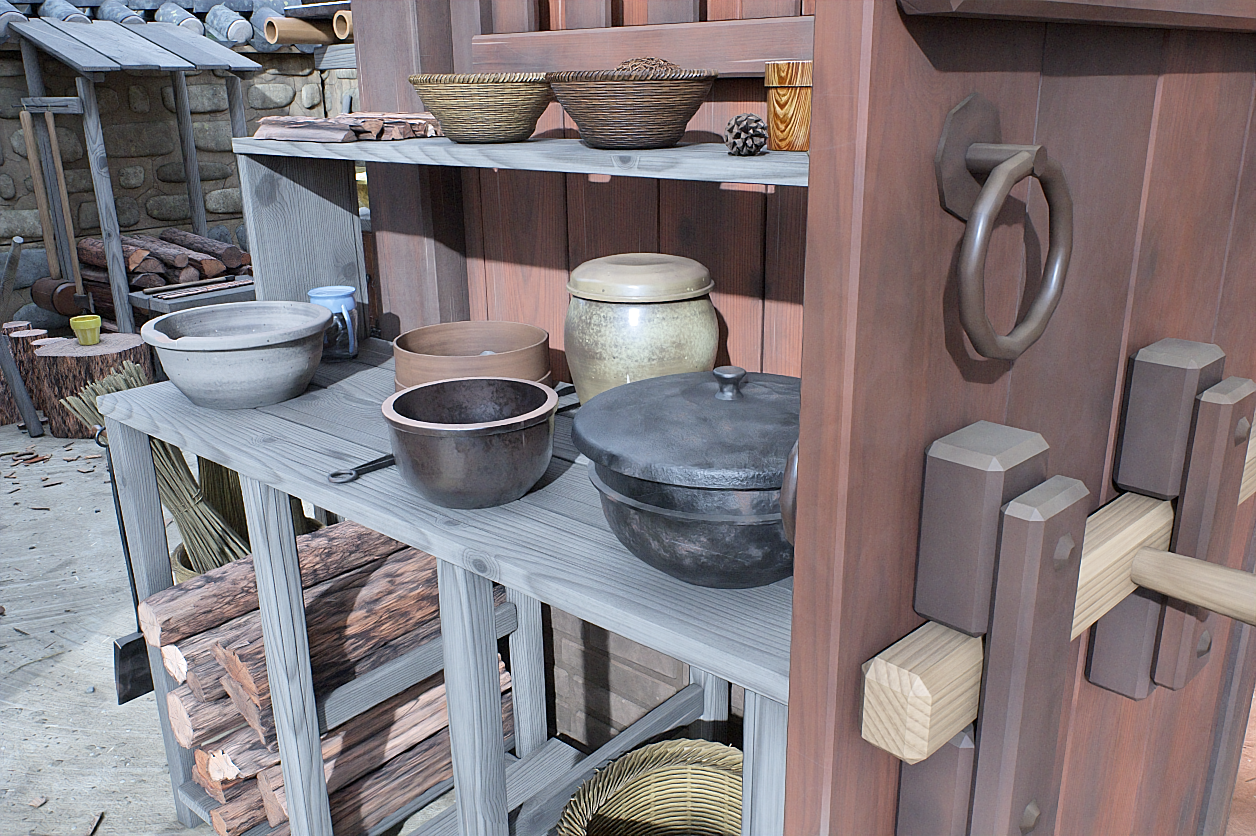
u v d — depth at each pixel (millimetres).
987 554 519
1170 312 745
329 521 2559
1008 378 583
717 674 863
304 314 1646
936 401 532
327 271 1823
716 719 1532
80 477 3443
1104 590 646
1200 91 693
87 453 3669
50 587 2685
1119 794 919
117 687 1775
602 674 1815
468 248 1878
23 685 2245
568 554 1033
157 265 4217
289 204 1742
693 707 1501
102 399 1574
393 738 1730
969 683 536
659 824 1365
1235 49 721
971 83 489
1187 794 1091
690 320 1259
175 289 4144
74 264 4028
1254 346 906
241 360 1459
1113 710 855
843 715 537
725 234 1500
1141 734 925
